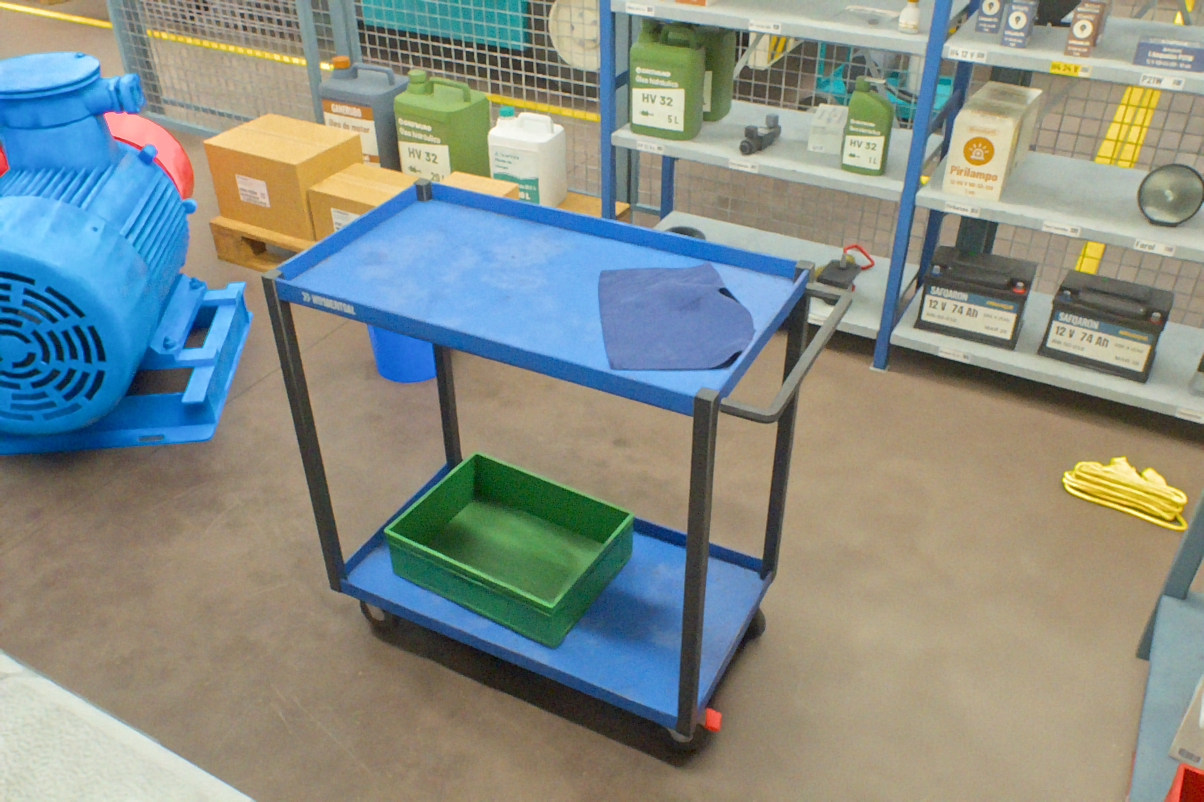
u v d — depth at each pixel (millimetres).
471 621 2036
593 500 2152
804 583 2297
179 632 2193
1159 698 1806
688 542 1557
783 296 1699
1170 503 2440
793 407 1861
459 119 3487
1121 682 2066
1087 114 4704
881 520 2466
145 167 2859
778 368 3007
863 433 2748
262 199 3390
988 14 2498
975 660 2115
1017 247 3626
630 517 2102
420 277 1762
